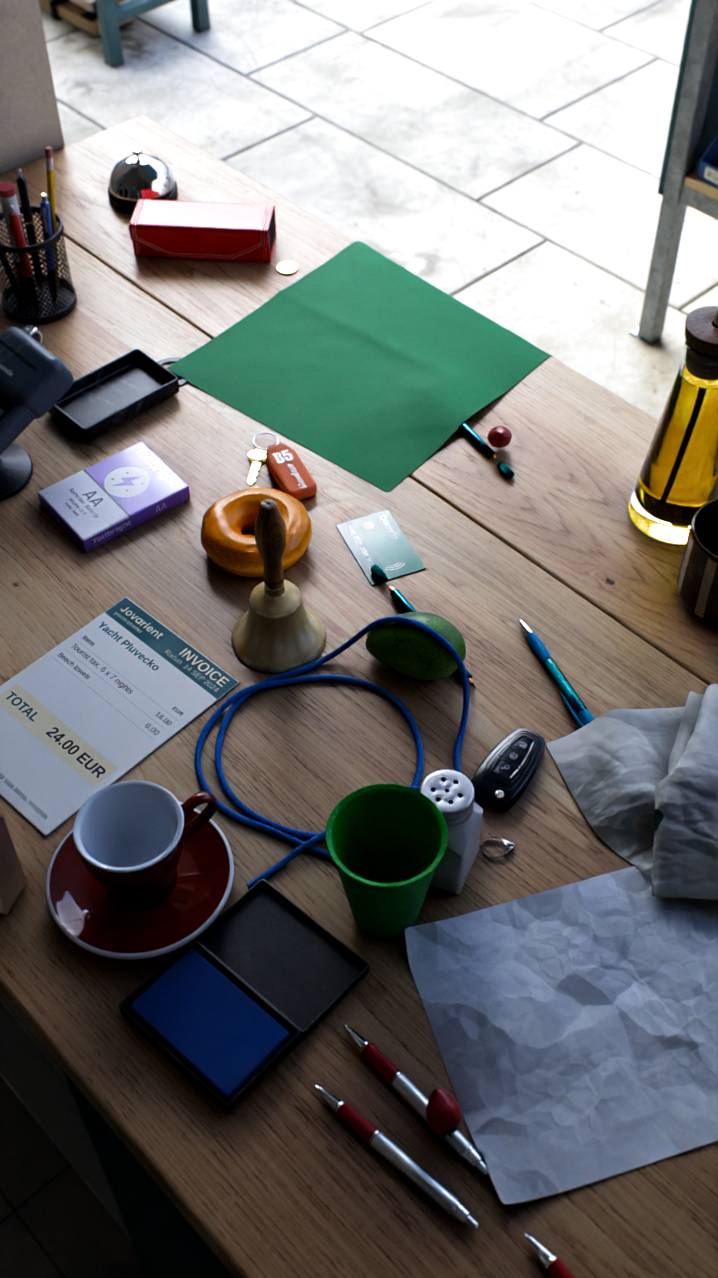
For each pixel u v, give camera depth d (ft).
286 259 5.190
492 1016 3.155
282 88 12.145
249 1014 3.115
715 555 4.072
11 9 5.253
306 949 3.263
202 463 4.427
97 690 3.797
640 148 11.422
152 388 4.642
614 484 4.347
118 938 3.244
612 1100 3.022
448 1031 3.131
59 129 5.706
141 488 4.268
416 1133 2.978
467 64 12.408
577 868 3.416
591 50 12.569
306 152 11.416
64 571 4.111
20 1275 5.580
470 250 10.444
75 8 12.920
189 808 3.254
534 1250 2.795
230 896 3.371
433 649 3.676
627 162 11.285
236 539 4.026
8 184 4.700
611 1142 2.960
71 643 3.912
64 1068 3.164
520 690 3.795
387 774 3.610
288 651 3.827
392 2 13.260
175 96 12.056
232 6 13.224
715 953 3.257
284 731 3.706
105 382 4.665
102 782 3.591
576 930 3.298
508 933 3.296
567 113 11.816
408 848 3.275
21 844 3.474
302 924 3.307
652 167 11.221
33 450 4.475
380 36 12.783
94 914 3.300
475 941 3.282
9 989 3.212
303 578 4.084
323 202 10.906
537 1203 2.879
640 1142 2.960
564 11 13.104
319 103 11.962
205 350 4.817
